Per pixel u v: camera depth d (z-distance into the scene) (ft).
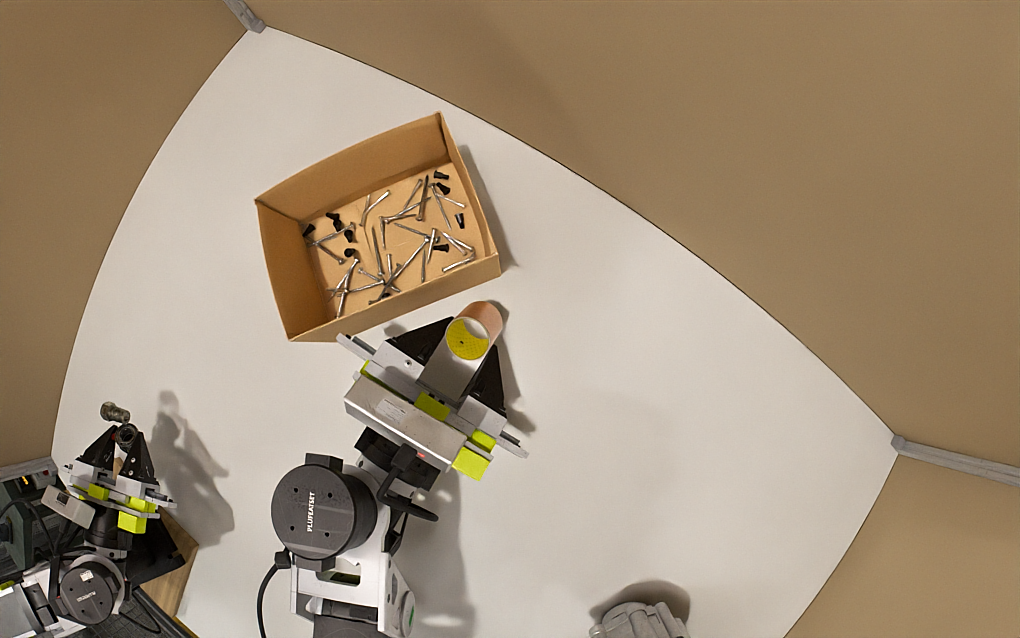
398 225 1.427
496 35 0.914
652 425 1.420
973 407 0.751
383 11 1.024
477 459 1.052
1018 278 0.372
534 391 1.426
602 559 1.400
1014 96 0.194
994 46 0.175
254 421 1.422
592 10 0.666
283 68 1.481
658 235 1.445
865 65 0.384
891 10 0.273
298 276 1.267
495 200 1.451
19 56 0.504
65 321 1.329
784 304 1.280
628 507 1.408
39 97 0.690
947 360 0.741
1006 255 0.375
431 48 1.132
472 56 1.071
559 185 1.453
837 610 1.204
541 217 1.448
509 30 0.868
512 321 1.435
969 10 0.172
